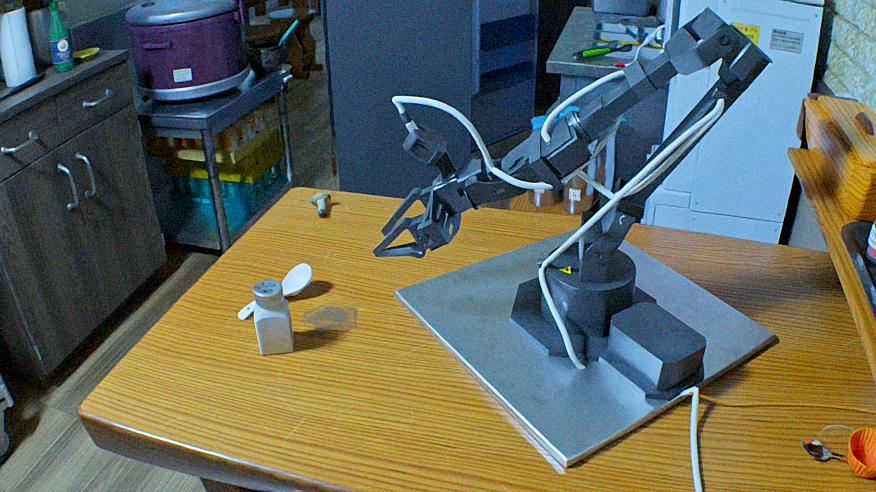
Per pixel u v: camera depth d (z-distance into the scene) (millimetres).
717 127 1539
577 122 794
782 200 1574
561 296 882
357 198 1304
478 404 818
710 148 1569
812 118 942
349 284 1049
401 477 718
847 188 779
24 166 1623
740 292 1009
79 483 1539
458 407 814
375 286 1044
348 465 733
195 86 2190
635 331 826
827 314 947
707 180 1610
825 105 916
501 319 944
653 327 831
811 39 1366
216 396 827
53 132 1715
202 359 890
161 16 2044
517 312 942
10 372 1875
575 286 865
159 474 1594
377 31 2397
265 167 2606
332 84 2482
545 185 815
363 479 715
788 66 1414
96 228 1957
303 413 805
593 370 846
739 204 1615
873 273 678
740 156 1555
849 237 712
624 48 1989
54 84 1680
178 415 794
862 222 744
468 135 2631
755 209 1608
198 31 2109
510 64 3211
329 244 1155
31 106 1608
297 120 3807
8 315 1696
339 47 2414
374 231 1192
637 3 2445
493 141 3313
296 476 717
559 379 833
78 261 1890
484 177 848
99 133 1911
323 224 1216
